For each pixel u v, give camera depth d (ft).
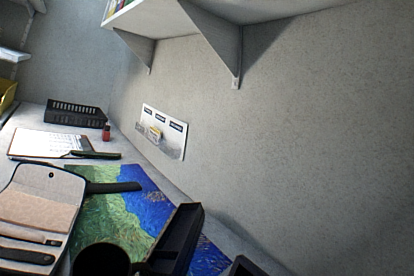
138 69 3.055
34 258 0.348
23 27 2.930
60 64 3.266
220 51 1.390
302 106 0.949
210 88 1.647
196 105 1.696
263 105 1.170
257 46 1.422
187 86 1.913
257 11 1.263
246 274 0.378
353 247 0.364
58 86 3.115
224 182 1.085
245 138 1.154
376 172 0.475
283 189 0.768
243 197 0.916
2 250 0.325
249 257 0.577
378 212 0.380
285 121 0.991
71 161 1.384
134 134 2.398
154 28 2.168
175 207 1.051
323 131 0.779
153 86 2.466
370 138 0.571
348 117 0.706
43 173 0.917
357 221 0.417
